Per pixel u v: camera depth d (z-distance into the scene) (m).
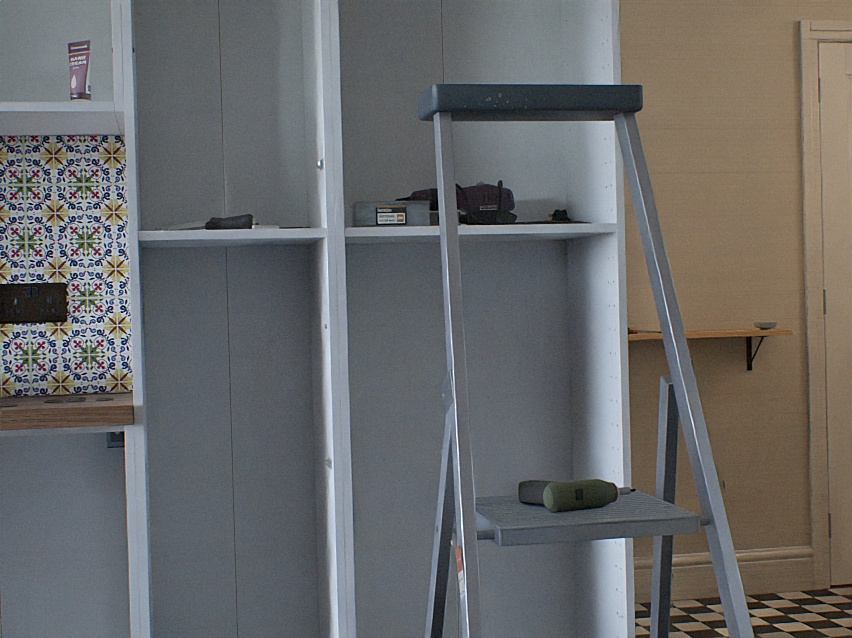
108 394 2.875
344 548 2.649
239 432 2.954
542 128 3.082
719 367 4.819
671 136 4.775
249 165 2.953
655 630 2.108
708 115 4.802
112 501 2.902
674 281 4.783
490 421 3.065
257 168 2.956
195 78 2.928
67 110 2.538
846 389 4.917
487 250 3.060
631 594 2.767
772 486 4.864
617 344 2.770
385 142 3.011
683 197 4.786
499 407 3.069
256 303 2.959
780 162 4.857
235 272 2.949
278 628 2.975
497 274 3.065
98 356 2.911
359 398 3.005
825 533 4.895
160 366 2.919
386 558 3.021
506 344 3.070
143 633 2.575
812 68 4.867
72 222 2.898
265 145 2.959
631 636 2.767
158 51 2.912
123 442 2.904
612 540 2.839
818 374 4.883
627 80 4.741
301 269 2.977
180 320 2.927
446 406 1.903
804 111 4.855
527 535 1.787
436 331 3.038
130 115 2.561
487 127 3.057
